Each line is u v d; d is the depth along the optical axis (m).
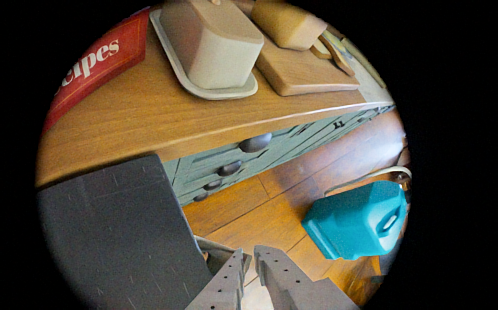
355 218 0.943
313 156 1.685
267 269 0.087
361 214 0.911
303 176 1.525
